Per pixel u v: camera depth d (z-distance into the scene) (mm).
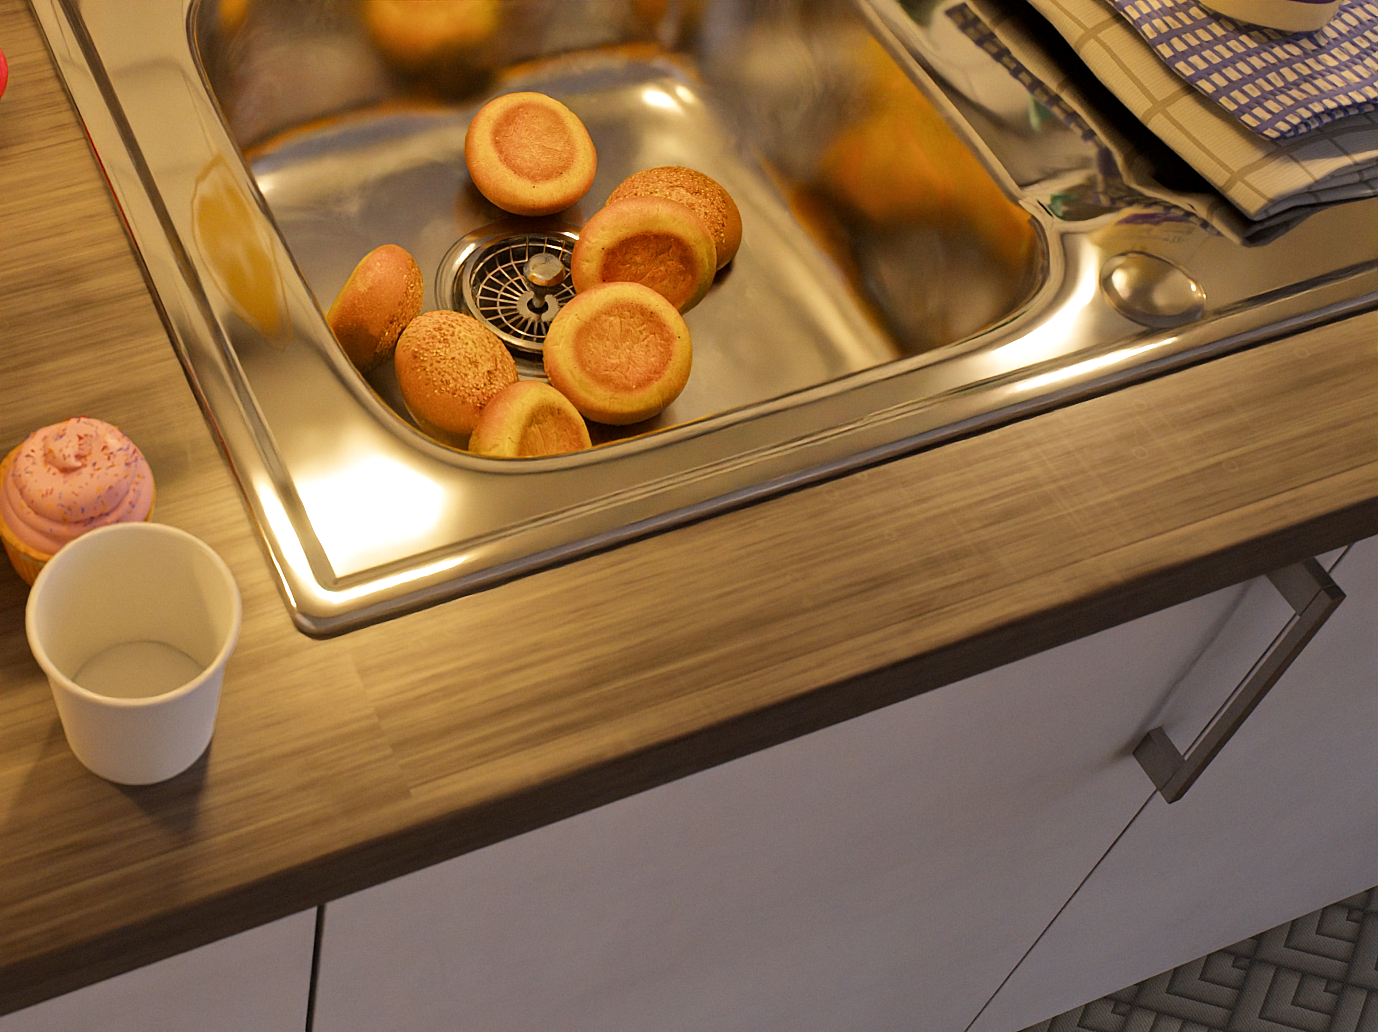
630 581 749
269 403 806
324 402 807
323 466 785
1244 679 978
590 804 720
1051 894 1148
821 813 893
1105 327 843
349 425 799
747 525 768
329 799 687
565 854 815
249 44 1045
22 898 661
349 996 847
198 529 761
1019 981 1283
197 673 712
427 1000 888
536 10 1112
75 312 832
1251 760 1090
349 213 1089
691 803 824
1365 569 916
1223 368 825
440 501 775
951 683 763
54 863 669
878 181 1011
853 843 943
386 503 774
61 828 678
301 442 793
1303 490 785
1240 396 816
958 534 767
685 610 741
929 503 776
